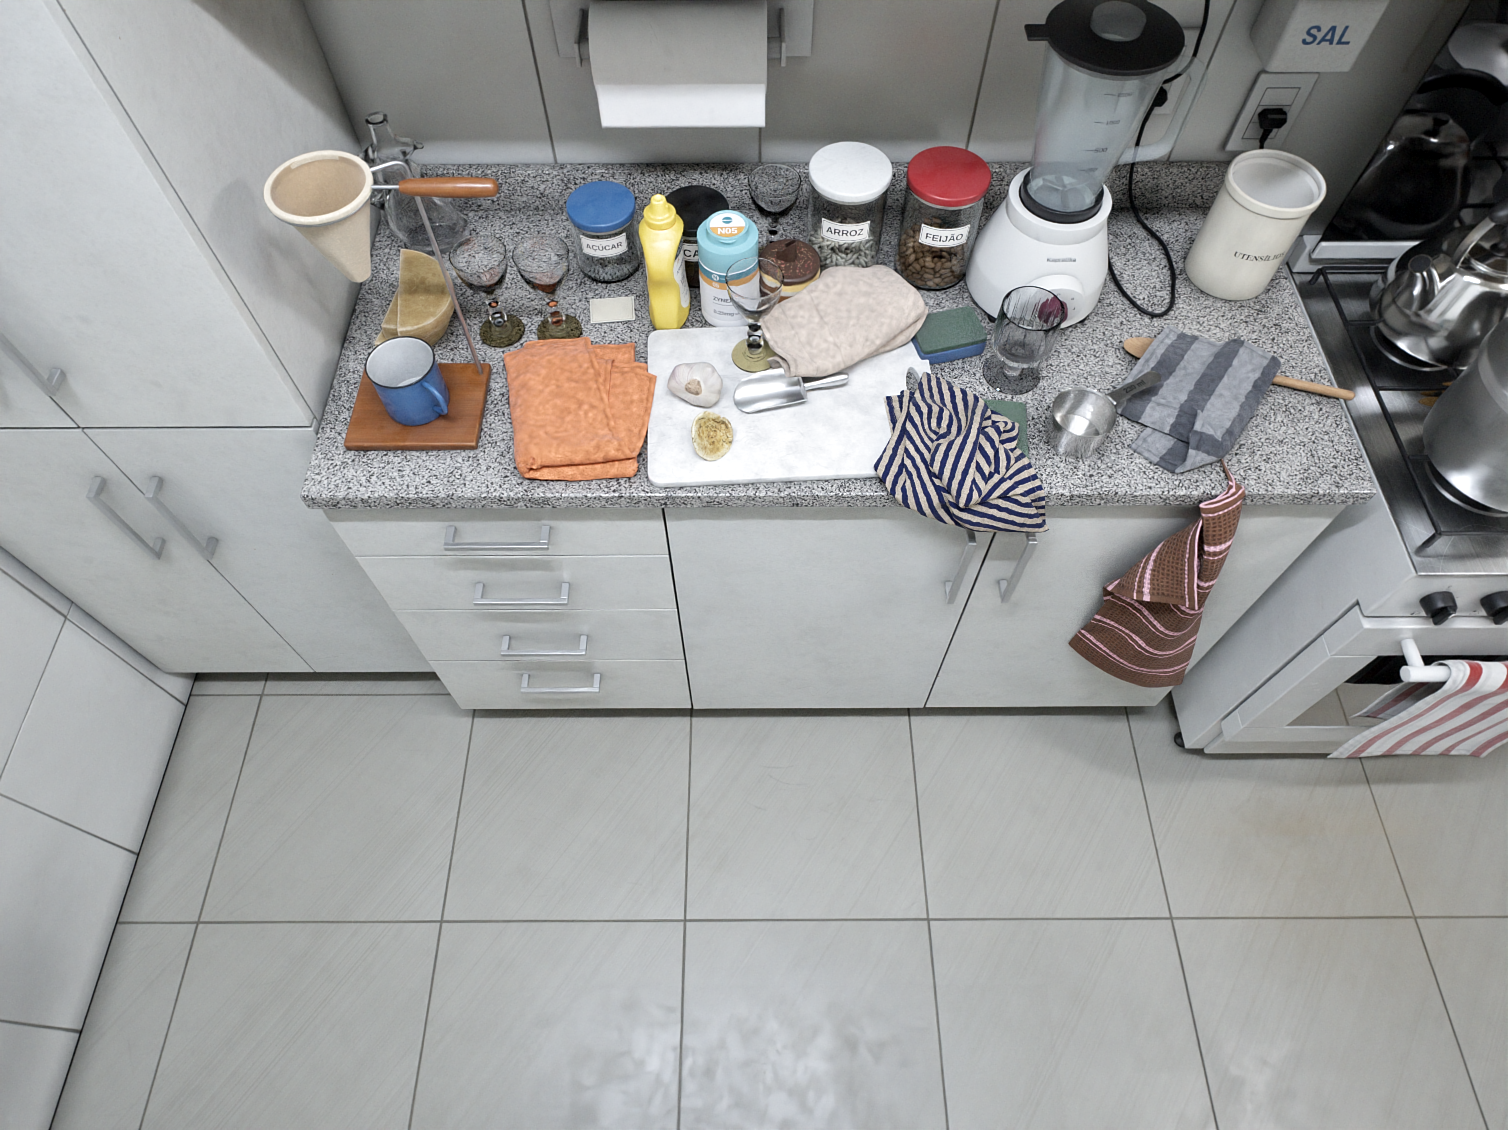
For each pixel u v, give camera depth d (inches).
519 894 70.37
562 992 66.94
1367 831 72.66
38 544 58.06
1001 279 50.61
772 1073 64.35
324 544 58.19
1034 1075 64.26
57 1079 63.44
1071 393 47.97
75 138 34.28
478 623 60.43
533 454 46.22
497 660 65.35
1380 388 51.48
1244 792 74.23
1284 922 69.26
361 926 69.22
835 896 70.26
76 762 65.34
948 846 72.14
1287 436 48.68
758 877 70.96
